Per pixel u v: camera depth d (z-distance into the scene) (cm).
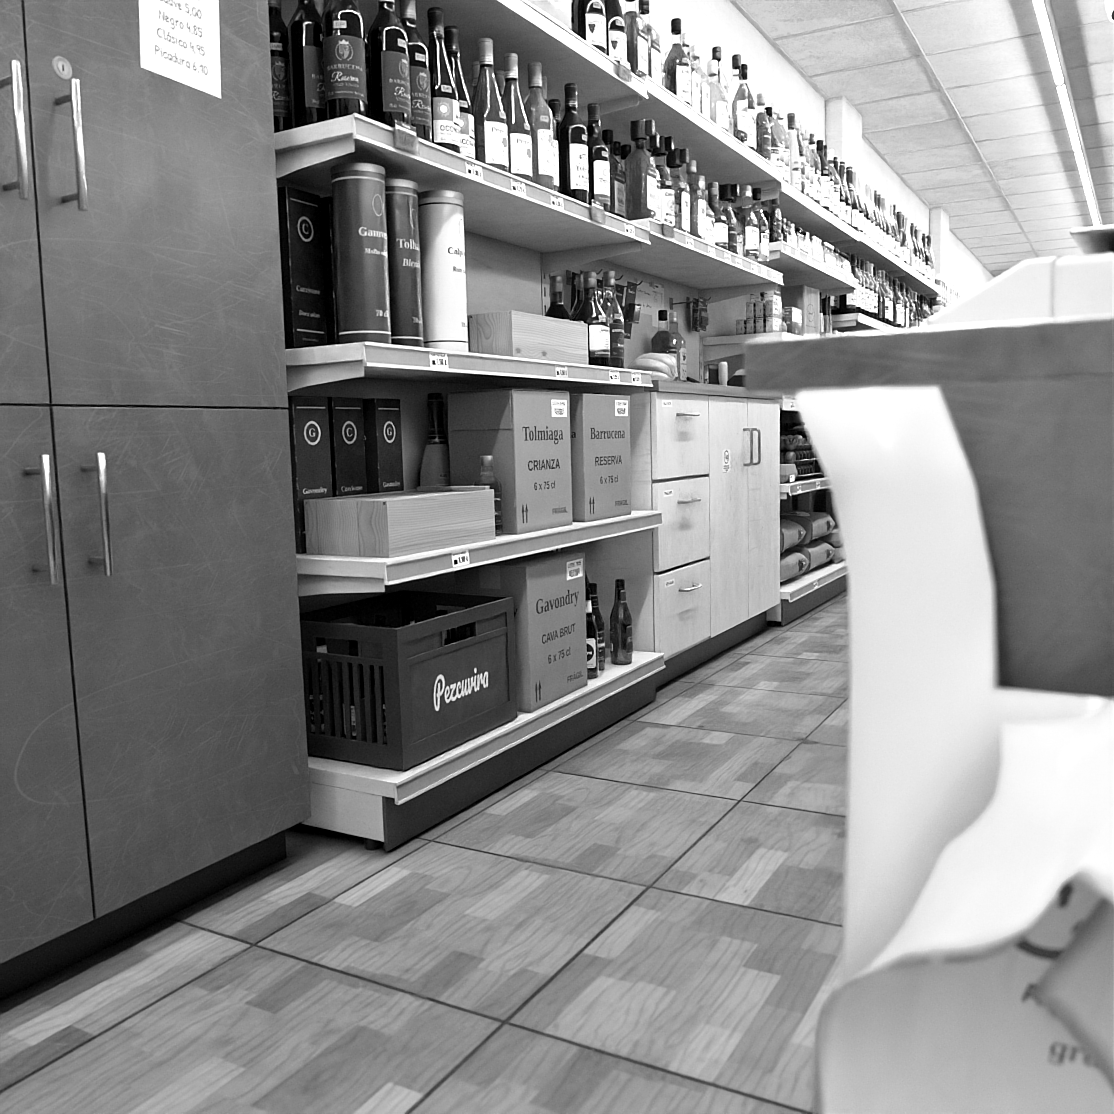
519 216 240.3
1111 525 50.9
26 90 130.6
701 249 306.9
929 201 827.3
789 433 438.9
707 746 245.6
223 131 159.3
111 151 142.0
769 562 375.4
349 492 205.9
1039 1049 53.0
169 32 149.5
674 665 314.1
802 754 237.3
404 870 178.9
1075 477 51.5
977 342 53.0
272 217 169.1
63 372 136.9
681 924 156.3
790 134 400.2
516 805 209.4
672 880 171.9
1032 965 52.8
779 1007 132.6
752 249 356.6
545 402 231.0
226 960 148.8
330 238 195.1
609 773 227.9
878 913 56.5
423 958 147.9
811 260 409.7
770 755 237.3
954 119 605.4
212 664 161.4
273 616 172.6
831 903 161.7
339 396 217.2
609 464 259.0
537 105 234.7
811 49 490.6
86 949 149.5
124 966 147.3
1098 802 44.0
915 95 560.3
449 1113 113.2
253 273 165.9
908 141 652.4
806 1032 126.8
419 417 241.7
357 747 193.1
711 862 178.7
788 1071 119.0
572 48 233.5
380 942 153.0
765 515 369.5
